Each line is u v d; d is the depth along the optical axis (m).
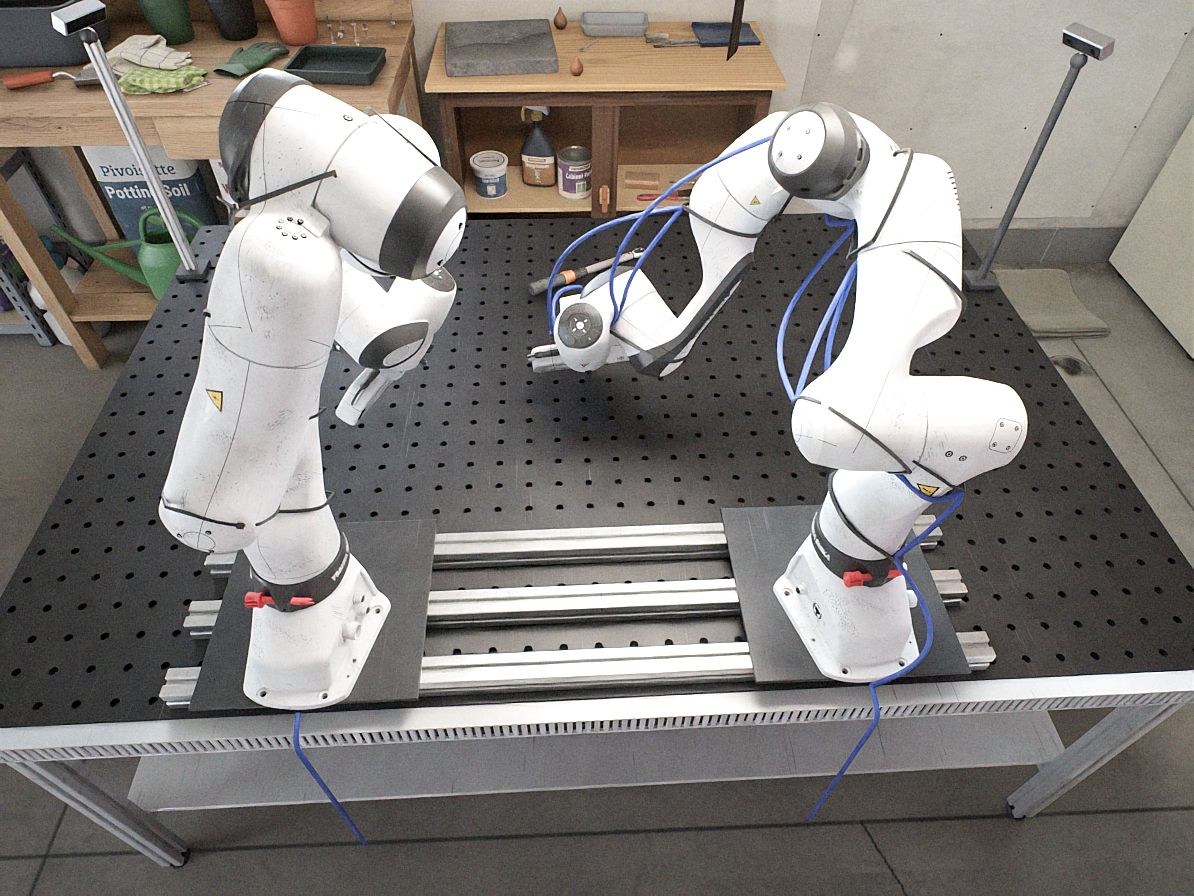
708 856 1.587
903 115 2.580
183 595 1.150
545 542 1.173
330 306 0.667
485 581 1.172
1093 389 2.558
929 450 0.828
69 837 1.598
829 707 1.046
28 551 1.200
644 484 1.305
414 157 0.660
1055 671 1.082
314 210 0.642
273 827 1.616
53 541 1.213
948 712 1.081
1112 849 1.604
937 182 0.827
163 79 1.906
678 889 1.546
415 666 1.027
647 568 1.191
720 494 1.292
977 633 1.076
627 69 2.089
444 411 1.418
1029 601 1.158
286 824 1.620
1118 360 2.659
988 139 2.656
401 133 0.706
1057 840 1.615
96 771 1.689
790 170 0.873
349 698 0.996
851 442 0.827
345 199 0.637
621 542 1.174
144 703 1.037
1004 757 1.499
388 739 1.042
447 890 1.540
